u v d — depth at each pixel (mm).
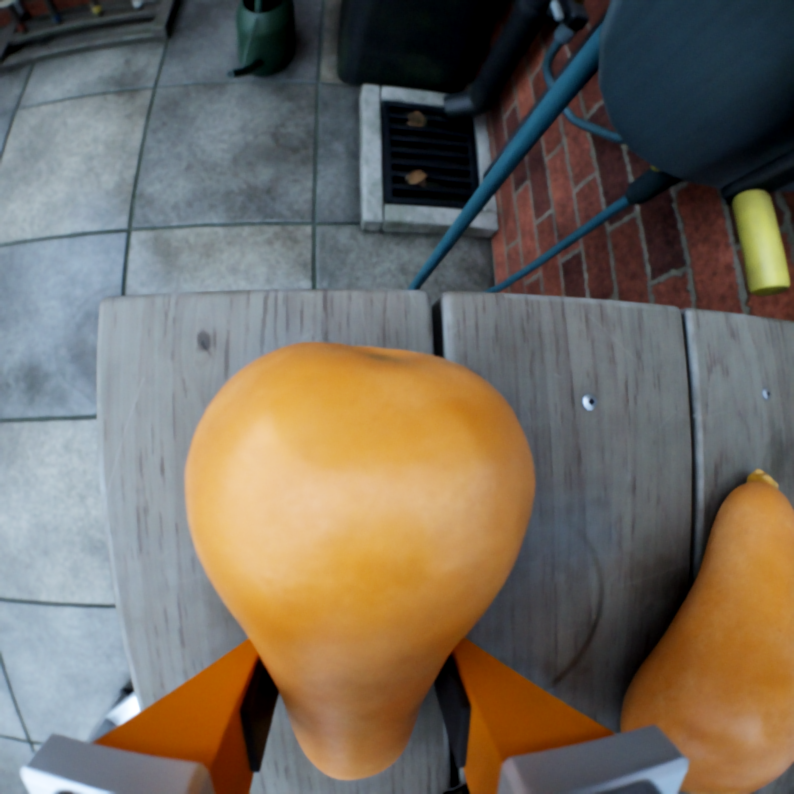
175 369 110
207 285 914
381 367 69
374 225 971
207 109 925
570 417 136
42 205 819
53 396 819
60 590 793
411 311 126
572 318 138
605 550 137
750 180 198
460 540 57
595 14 550
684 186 466
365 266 998
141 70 882
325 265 977
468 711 75
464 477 58
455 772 128
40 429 806
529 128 259
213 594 109
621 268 610
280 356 71
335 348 77
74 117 838
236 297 115
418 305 127
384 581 55
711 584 124
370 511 54
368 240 1003
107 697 795
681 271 494
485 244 1072
